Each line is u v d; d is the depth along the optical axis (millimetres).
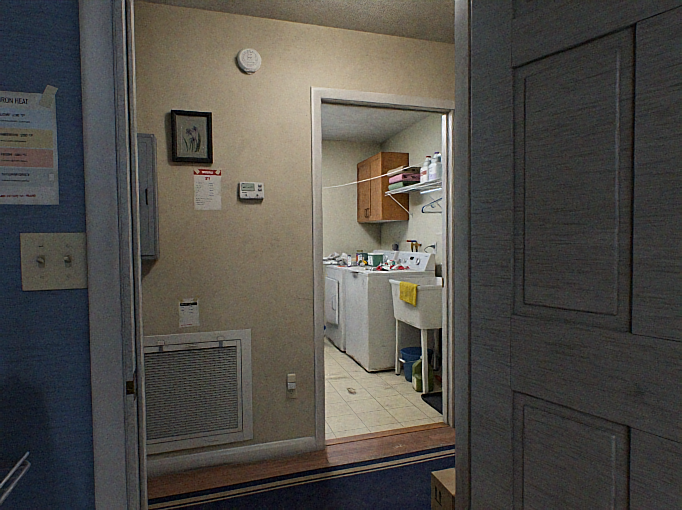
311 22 2398
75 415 875
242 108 2326
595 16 850
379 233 5570
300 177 2431
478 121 1082
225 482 2185
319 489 2103
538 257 967
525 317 993
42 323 853
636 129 798
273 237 2397
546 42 933
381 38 2547
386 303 3906
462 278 1204
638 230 800
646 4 779
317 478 2199
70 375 870
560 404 932
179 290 2261
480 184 1082
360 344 4071
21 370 845
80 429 879
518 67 1000
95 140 856
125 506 901
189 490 2119
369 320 3863
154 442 2242
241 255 2349
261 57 2347
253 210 2360
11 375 840
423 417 2941
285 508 1959
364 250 5517
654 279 782
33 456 856
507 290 1029
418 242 4573
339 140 5342
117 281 882
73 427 875
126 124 892
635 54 805
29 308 846
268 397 2418
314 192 2441
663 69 761
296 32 2398
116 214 878
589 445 888
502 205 1033
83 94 847
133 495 912
